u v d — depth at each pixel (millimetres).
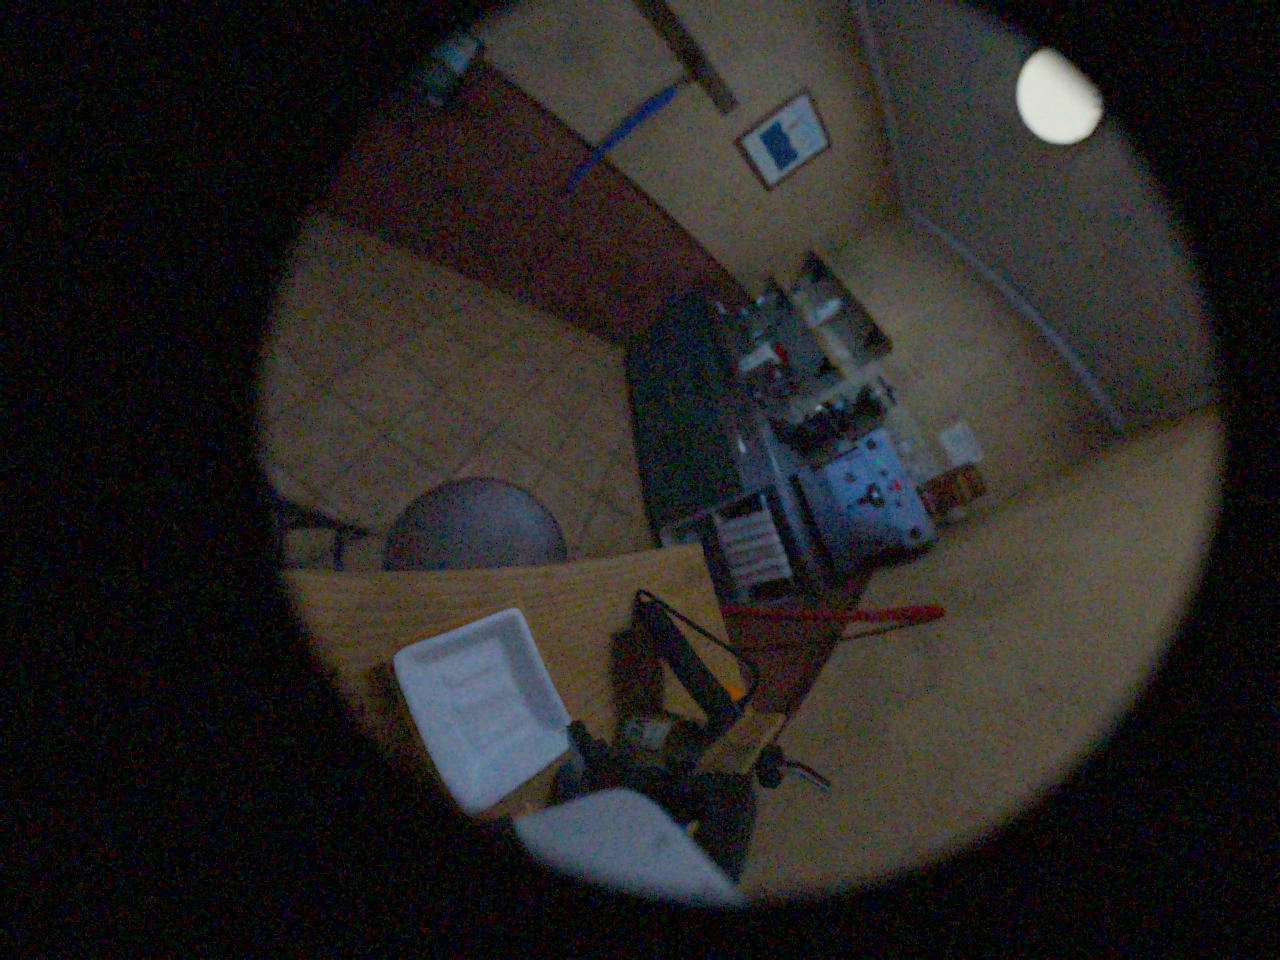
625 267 1429
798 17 557
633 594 275
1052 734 94
